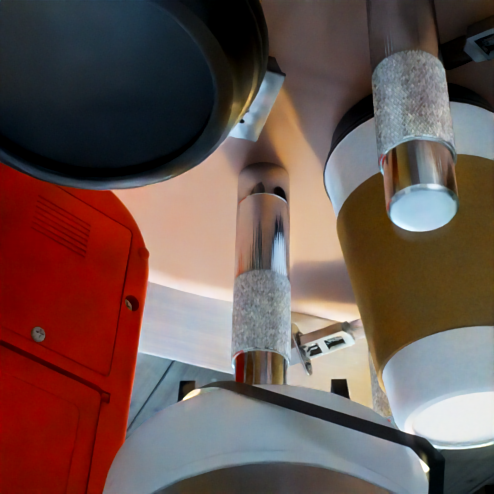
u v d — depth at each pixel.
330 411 0.206
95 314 0.330
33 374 0.302
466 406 0.277
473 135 0.308
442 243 0.285
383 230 0.297
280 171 0.356
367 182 0.307
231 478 0.171
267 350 0.309
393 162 0.236
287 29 0.311
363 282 0.301
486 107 0.315
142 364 1.670
